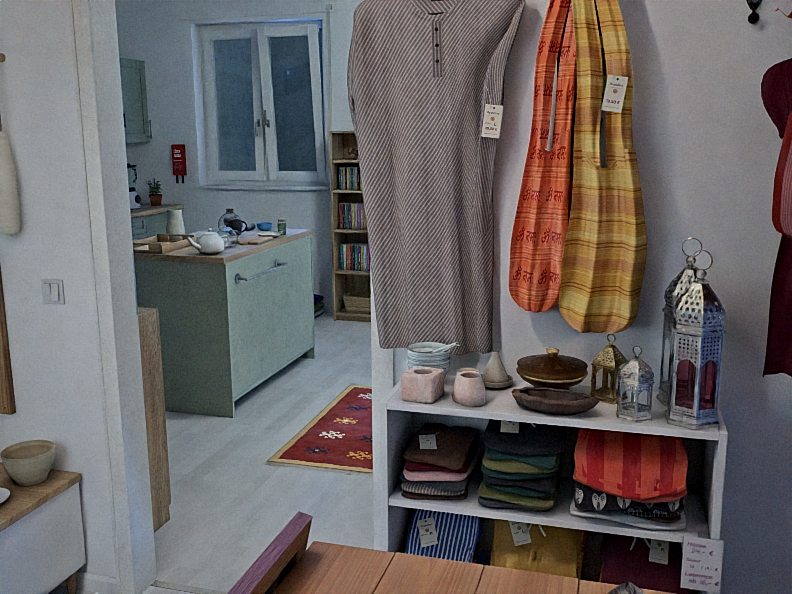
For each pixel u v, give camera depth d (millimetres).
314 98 6615
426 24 1989
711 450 1870
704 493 1966
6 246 2565
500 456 1934
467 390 1901
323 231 6782
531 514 1921
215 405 4387
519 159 2057
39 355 2613
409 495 2004
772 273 1940
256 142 6915
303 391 4811
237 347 4388
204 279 4253
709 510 1849
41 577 2493
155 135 7052
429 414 2208
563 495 2020
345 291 6788
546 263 2018
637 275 1913
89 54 2329
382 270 2158
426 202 2091
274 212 6875
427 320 2150
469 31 1962
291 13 6477
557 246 1979
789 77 1734
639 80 1939
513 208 2085
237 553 2970
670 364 1834
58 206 2480
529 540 2020
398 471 2093
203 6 6678
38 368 2624
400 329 2199
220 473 3665
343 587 860
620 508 1827
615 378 1926
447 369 2075
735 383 2014
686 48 1897
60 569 2578
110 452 2590
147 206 6936
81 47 2332
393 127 2097
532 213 1986
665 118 1940
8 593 2359
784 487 2030
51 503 2520
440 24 1978
